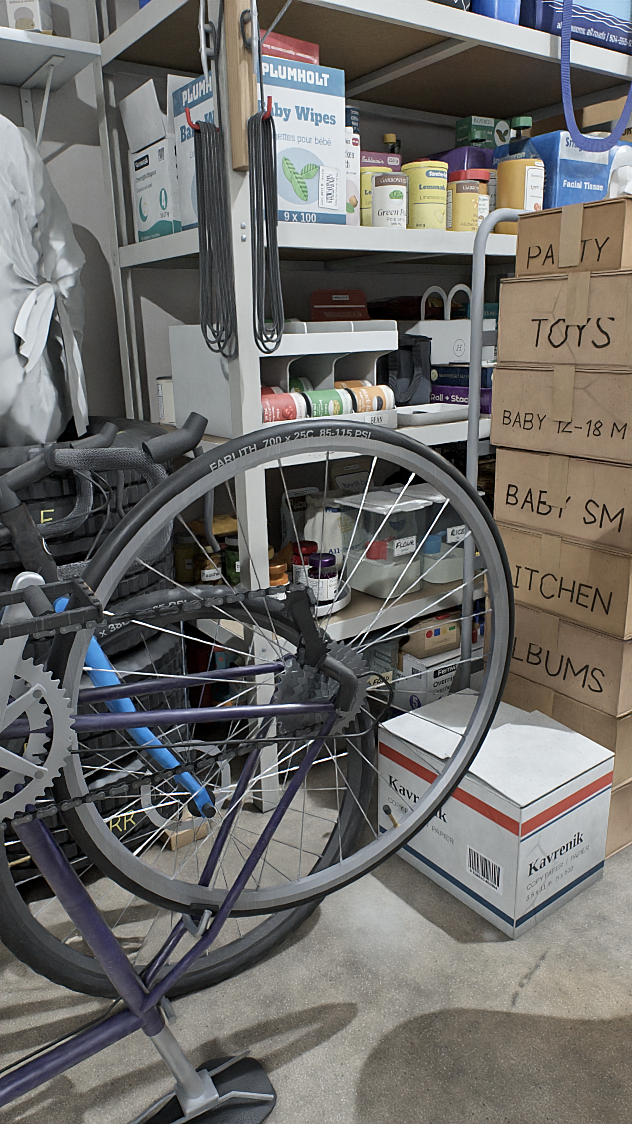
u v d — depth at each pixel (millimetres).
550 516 1596
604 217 1375
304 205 1564
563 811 1437
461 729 1601
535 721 1600
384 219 1694
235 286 1492
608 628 1519
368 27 1685
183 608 835
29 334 1401
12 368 1370
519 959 1391
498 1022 1267
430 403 2139
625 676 1524
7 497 1087
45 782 815
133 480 1474
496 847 1423
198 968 1337
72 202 1929
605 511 1485
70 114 1882
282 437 874
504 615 1125
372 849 1133
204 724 2254
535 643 1678
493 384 1632
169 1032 1040
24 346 1383
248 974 1376
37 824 859
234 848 1711
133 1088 1175
